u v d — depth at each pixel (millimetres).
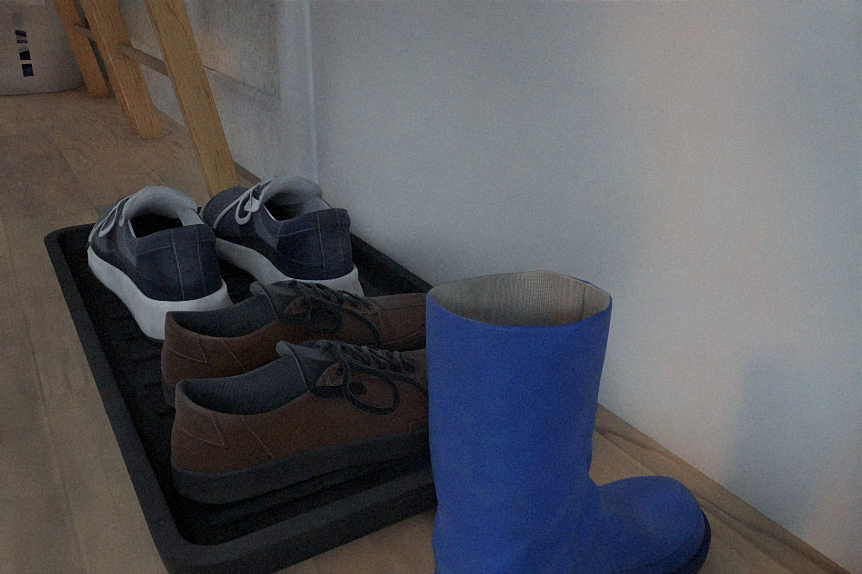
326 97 785
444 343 241
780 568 365
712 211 389
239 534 376
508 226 549
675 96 395
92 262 664
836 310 341
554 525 283
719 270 393
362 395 412
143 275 554
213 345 454
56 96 1619
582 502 295
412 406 425
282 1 798
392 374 420
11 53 1587
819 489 367
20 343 573
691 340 419
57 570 360
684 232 408
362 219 768
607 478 427
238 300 637
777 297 366
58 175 1022
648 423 463
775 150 351
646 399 460
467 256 607
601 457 446
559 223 498
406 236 692
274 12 880
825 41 321
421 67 610
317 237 573
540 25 475
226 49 1068
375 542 379
